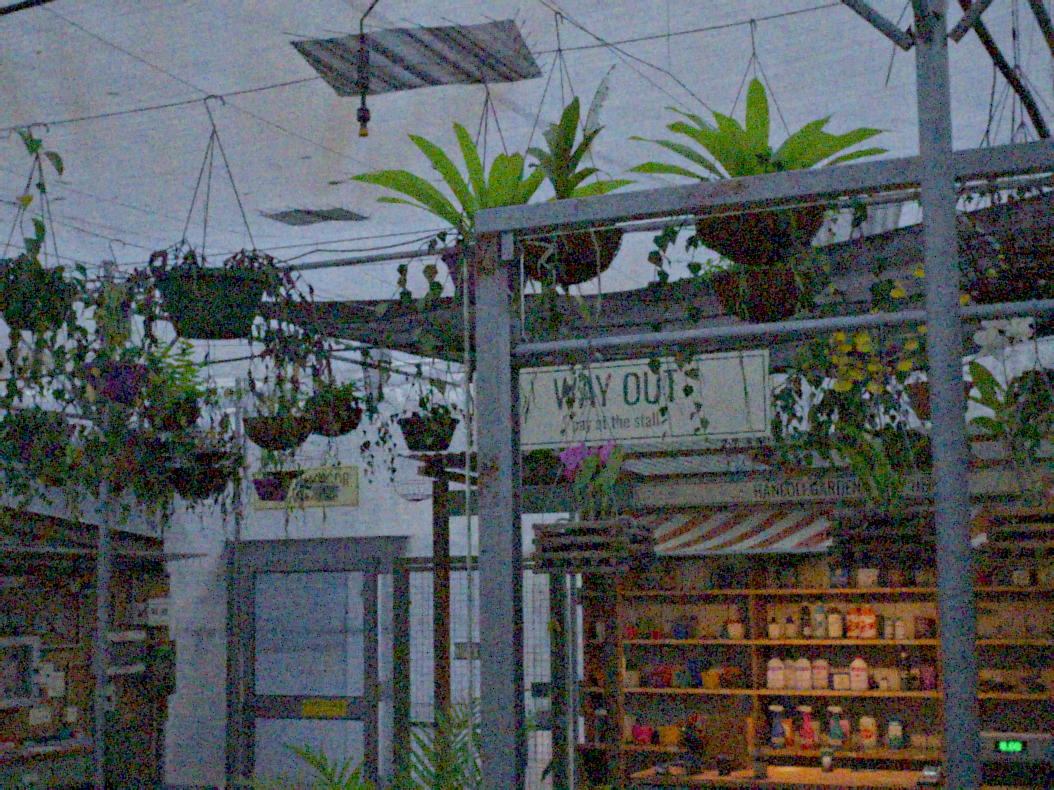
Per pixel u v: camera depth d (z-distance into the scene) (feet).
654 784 26.538
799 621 32.407
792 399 17.344
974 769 7.222
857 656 31.061
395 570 36.684
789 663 32.065
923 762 31.082
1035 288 9.976
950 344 7.440
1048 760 24.620
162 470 26.375
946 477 7.378
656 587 33.776
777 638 31.777
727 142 11.072
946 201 7.519
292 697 37.531
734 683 31.970
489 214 9.294
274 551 38.507
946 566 7.342
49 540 36.032
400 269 12.459
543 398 21.975
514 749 8.895
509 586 9.005
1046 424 23.058
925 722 31.142
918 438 24.905
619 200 8.948
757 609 32.123
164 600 38.770
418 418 24.795
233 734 38.160
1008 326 8.823
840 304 20.554
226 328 13.163
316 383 13.972
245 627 38.286
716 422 20.873
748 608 32.889
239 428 39.003
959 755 7.232
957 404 7.412
